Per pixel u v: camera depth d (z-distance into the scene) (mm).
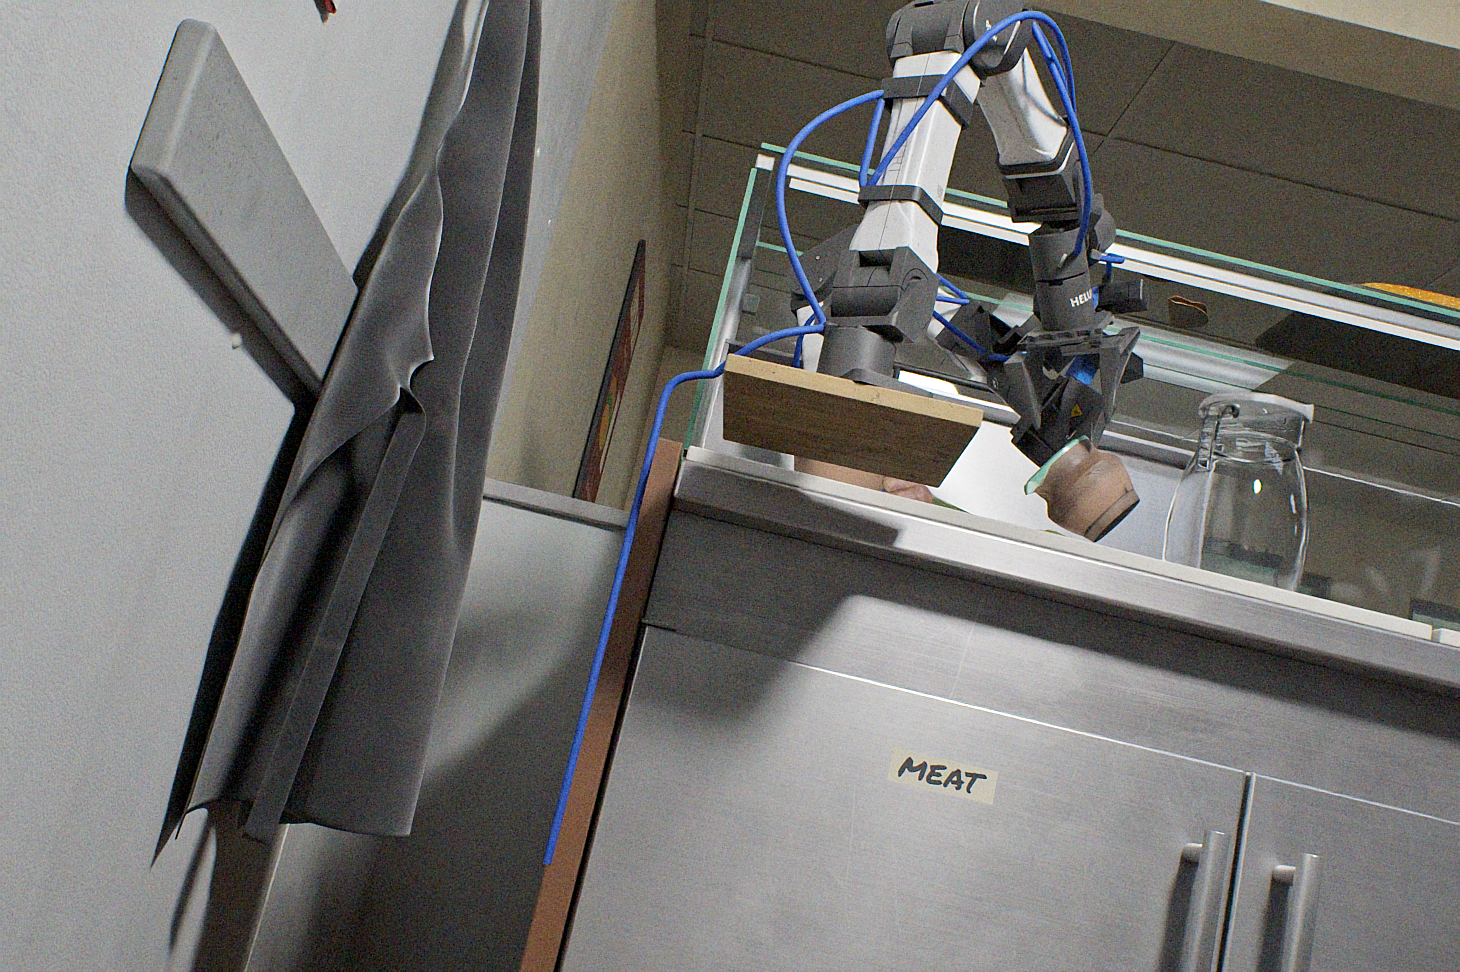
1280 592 1307
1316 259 4532
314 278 1088
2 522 737
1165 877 1249
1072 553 1304
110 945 1058
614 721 1245
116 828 1011
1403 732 1333
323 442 1116
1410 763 1327
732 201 5147
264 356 1083
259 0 908
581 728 1111
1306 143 3897
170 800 1115
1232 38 2616
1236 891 1251
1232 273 1878
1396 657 1294
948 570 1318
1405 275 4497
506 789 2200
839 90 4209
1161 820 1260
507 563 2273
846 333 1150
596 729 1241
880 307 1170
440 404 1249
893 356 1163
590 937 1212
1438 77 2585
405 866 2168
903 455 1175
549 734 2221
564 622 2258
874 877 1236
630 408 5490
